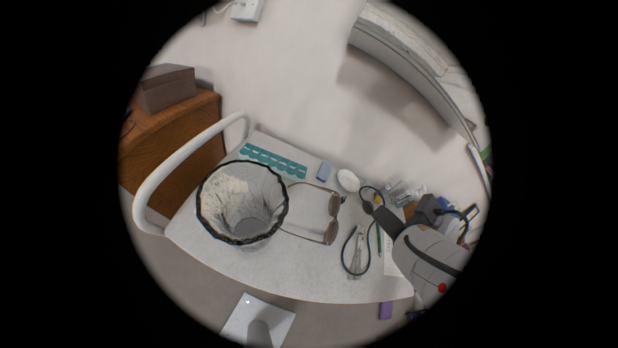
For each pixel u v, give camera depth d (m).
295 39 0.222
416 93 0.230
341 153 0.444
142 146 0.160
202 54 0.261
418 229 0.112
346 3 0.132
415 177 0.415
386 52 0.142
